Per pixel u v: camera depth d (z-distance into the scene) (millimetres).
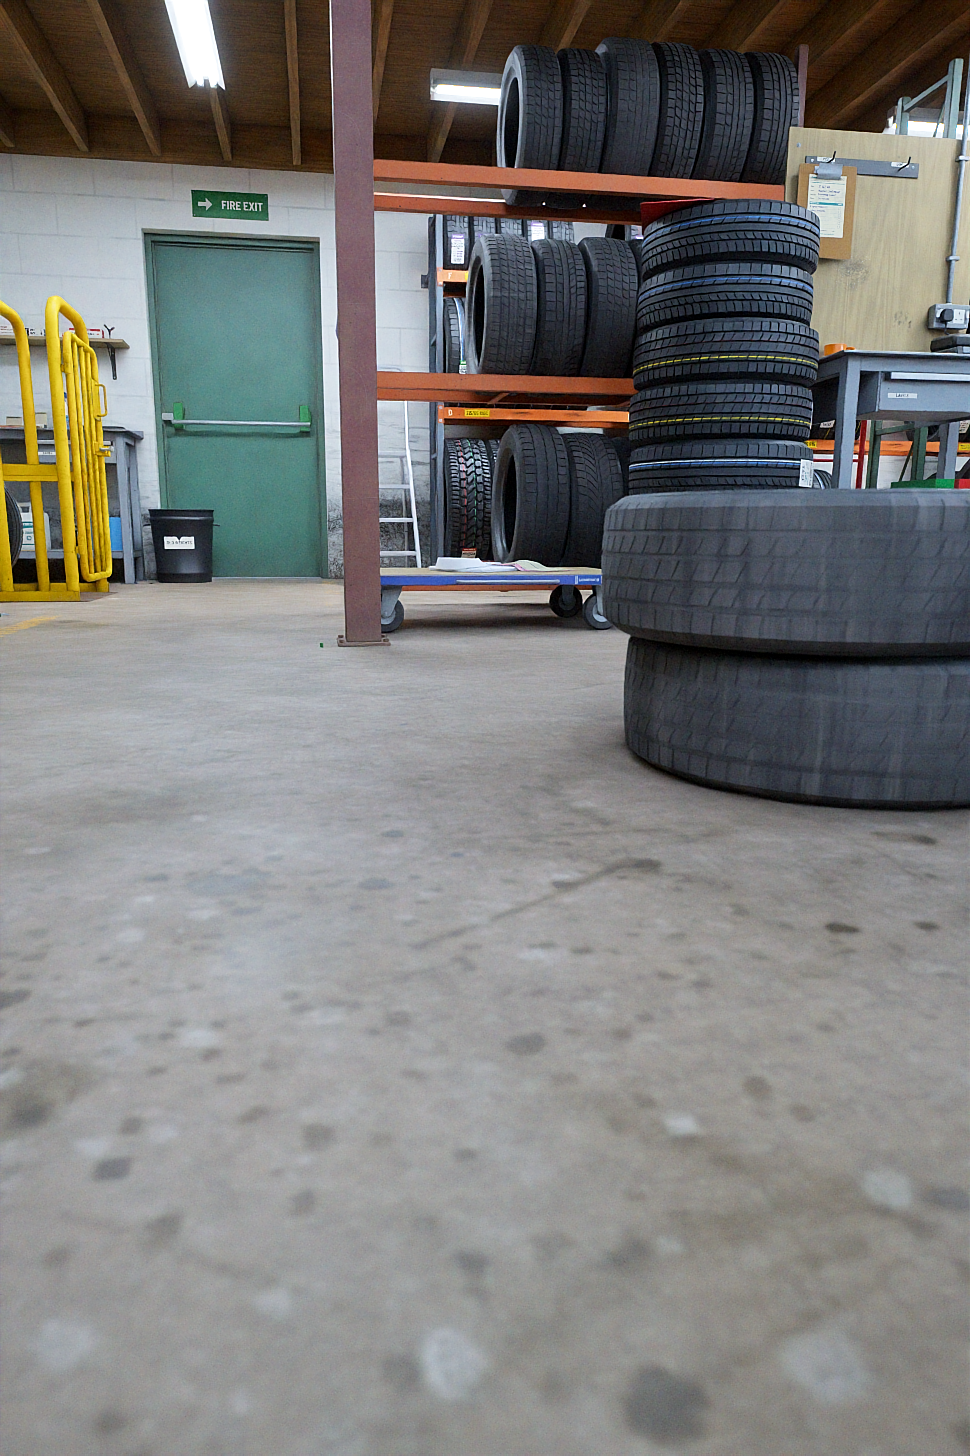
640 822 1094
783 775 1152
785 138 3701
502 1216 465
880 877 923
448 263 5518
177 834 1045
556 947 766
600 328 3716
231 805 1155
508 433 3982
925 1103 559
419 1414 361
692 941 778
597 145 3631
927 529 1040
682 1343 393
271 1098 561
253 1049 614
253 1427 356
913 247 3712
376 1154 511
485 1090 570
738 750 1178
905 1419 360
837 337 3735
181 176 5764
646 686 1303
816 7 4425
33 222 5687
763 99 3654
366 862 959
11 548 4487
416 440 6296
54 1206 471
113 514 6087
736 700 1170
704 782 1243
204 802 1168
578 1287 422
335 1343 393
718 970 727
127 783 1253
